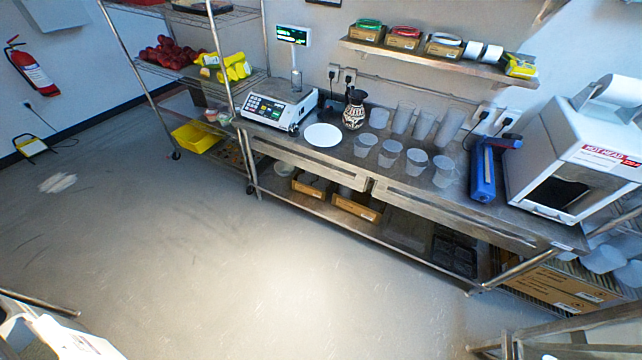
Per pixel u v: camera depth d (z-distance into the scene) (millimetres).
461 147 1366
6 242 1670
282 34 1333
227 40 1719
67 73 2327
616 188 820
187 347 1314
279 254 1735
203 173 2266
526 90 1112
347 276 1649
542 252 1084
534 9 926
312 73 1582
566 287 1298
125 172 2217
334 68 1454
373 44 1100
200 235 1805
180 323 1393
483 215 1038
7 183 2044
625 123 865
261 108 1386
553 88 1060
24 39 1990
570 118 872
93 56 2464
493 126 1259
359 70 1422
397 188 1185
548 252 1058
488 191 1023
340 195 1679
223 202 2037
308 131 1343
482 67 970
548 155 904
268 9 1426
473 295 1603
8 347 602
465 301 1572
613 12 837
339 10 1254
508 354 1045
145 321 1388
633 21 829
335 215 1745
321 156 1269
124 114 2896
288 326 1416
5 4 1830
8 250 1630
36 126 2264
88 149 2413
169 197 2041
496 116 1246
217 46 1207
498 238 1100
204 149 2147
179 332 1361
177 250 1710
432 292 1603
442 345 1389
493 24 1013
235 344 1338
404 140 1382
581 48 936
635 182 784
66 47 2250
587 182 851
